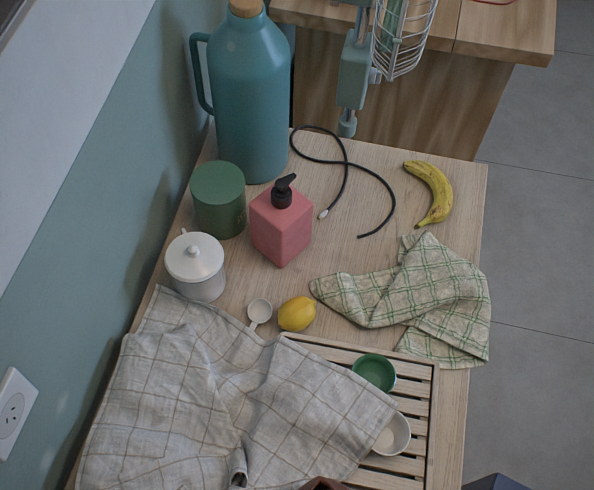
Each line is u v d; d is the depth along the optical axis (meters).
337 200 1.183
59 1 0.667
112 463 0.877
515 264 1.989
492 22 1.511
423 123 1.837
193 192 1.047
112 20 0.793
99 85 0.791
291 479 0.885
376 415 0.895
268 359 1.000
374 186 1.208
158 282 1.087
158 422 0.930
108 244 0.915
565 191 2.140
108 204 0.886
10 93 0.614
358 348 0.984
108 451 0.884
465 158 1.924
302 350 0.973
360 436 0.880
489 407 1.754
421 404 0.947
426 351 1.032
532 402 1.766
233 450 0.928
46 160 0.702
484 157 2.205
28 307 0.728
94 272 0.887
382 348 1.039
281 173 1.216
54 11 0.662
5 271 0.668
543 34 1.494
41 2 0.636
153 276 1.093
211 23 1.193
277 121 1.073
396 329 1.057
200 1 1.106
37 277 0.733
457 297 1.037
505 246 2.022
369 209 1.180
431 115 1.805
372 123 1.882
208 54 0.986
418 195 1.200
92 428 0.918
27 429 0.794
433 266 1.078
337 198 1.183
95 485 0.856
